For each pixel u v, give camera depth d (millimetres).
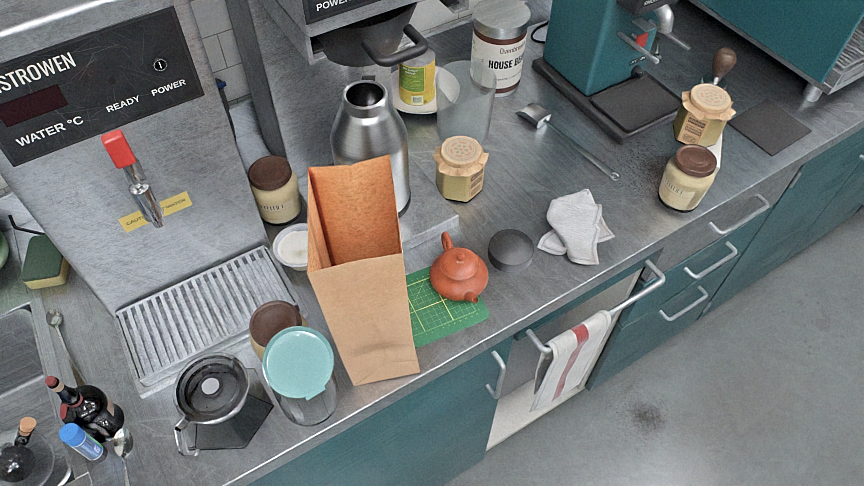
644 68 1391
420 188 1125
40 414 1090
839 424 1803
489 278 1044
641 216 1127
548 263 1063
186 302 994
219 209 934
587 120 1283
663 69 1389
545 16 1486
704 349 1958
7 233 1097
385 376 922
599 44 1185
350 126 920
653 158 1217
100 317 993
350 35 742
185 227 922
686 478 1712
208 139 833
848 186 1758
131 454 859
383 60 719
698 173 1048
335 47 772
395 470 1265
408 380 932
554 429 1800
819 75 1237
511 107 1305
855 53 1251
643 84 1315
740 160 1216
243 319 976
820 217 1840
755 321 2019
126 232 867
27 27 609
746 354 1946
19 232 1098
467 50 1425
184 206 892
